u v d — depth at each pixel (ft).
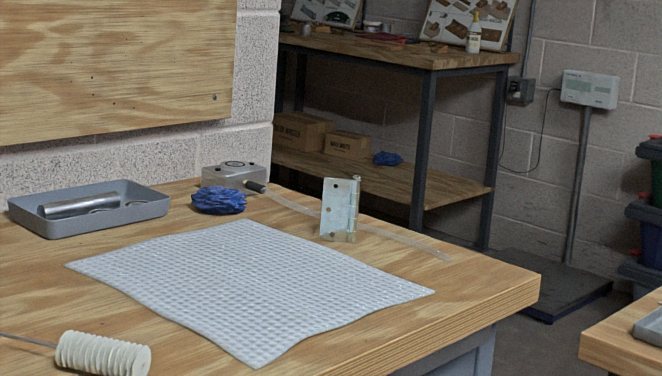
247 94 5.088
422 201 11.517
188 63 4.604
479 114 13.071
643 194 10.732
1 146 4.023
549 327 10.426
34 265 3.439
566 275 11.468
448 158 13.529
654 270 10.301
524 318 10.636
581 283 11.220
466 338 3.433
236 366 2.743
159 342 2.867
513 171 12.358
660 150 10.075
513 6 12.288
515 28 12.535
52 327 2.919
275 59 5.203
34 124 4.015
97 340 2.630
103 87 4.249
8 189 4.087
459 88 13.278
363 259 3.766
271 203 4.476
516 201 12.762
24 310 3.032
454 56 11.512
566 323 10.577
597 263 11.971
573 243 12.041
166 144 4.718
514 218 12.810
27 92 3.961
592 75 11.500
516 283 3.616
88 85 4.186
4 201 4.083
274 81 5.226
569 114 12.070
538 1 12.250
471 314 3.367
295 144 14.213
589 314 10.899
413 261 3.786
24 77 3.936
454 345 3.375
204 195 4.212
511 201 12.820
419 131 11.352
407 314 3.229
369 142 14.071
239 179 4.514
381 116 14.373
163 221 4.075
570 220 11.967
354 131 14.806
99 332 2.907
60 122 4.112
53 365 2.667
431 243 4.037
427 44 12.772
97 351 2.596
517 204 12.755
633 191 11.534
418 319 3.192
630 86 11.444
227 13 4.737
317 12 14.626
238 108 5.057
